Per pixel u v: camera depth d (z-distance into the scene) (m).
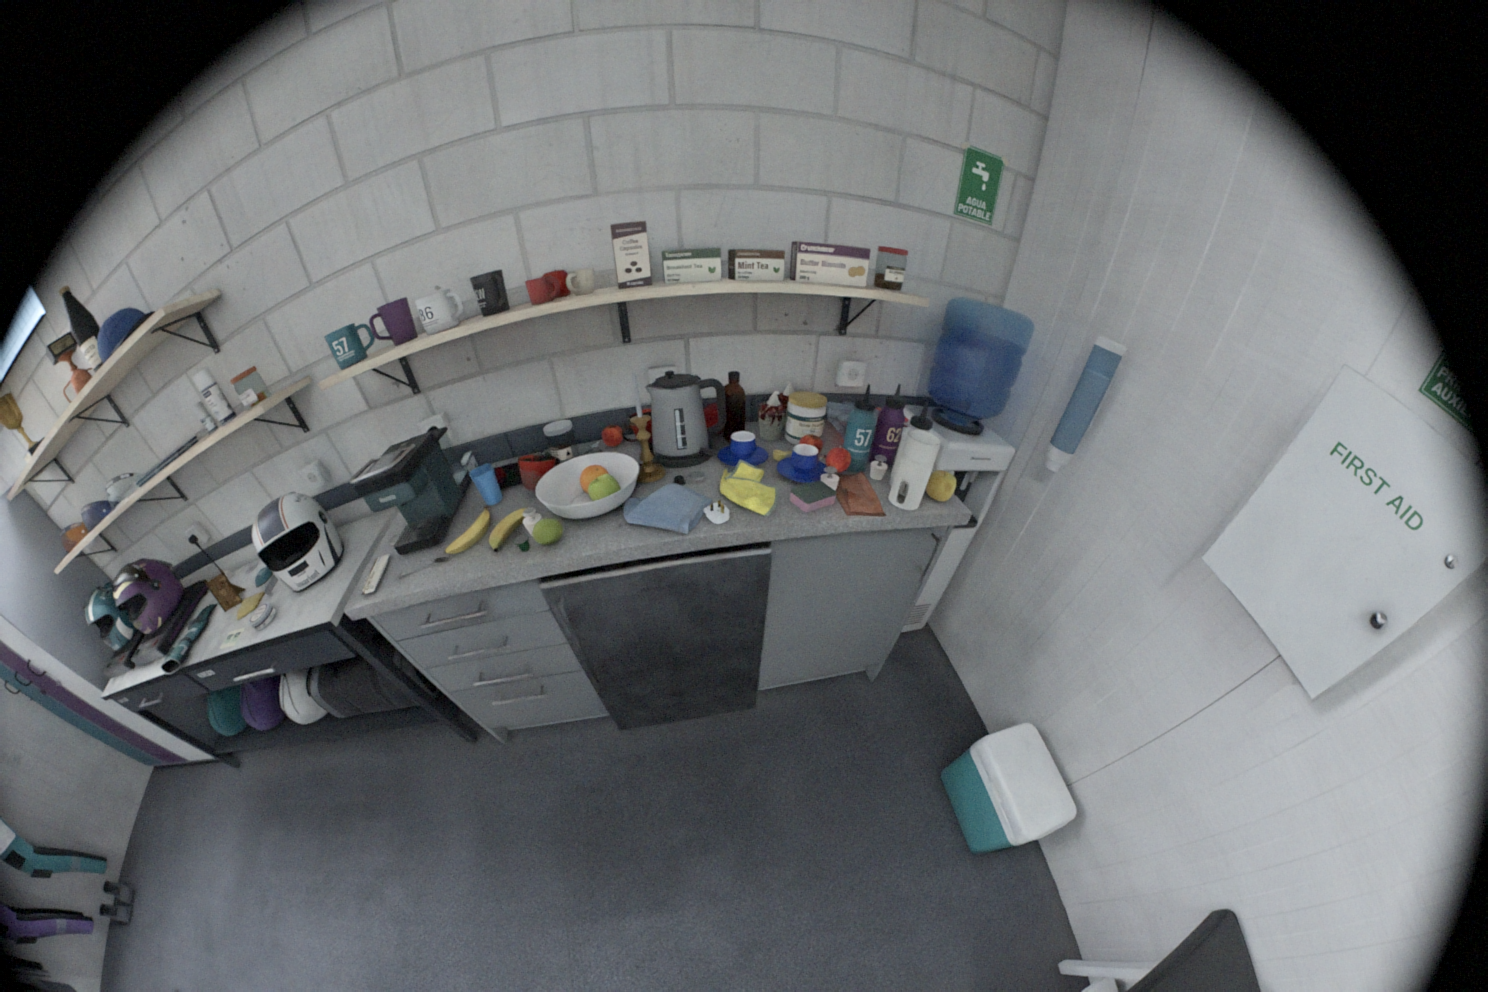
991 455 1.015
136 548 0.702
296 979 0.813
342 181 0.350
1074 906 0.979
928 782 1.364
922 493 0.840
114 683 0.647
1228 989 0.322
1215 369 0.392
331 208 0.386
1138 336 0.532
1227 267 0.258
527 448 1.096
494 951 1.020
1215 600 0.539
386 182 0.400
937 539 0.955
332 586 0.858
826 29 0.285
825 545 0.949
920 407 1.149
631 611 0.956
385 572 0.796
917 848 1.222
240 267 0.365
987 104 0.388
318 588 0.859
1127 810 0.810
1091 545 0.874
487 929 1.062
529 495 0.947
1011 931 1.008
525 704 1.276
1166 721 0.695
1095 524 0.844
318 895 1.035
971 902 1.089
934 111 0.433
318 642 0.827
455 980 0.943
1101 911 0.859
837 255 0.681
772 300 0.873
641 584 0.890
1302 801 0.328
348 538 1.002
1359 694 0.227
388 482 0.677
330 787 1.320
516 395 0.953
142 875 0.817
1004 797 1.010
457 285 0.665
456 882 1.149
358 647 0.904
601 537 0.818
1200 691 0.596
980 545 1.359
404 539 0.810
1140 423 0.622
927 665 1.680
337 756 1.414
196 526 0.789
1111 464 0.743
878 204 0.659
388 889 1.100
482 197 0.515
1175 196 0.262
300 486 0.909
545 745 1.487
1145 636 0.746
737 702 1.457
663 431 0.923
